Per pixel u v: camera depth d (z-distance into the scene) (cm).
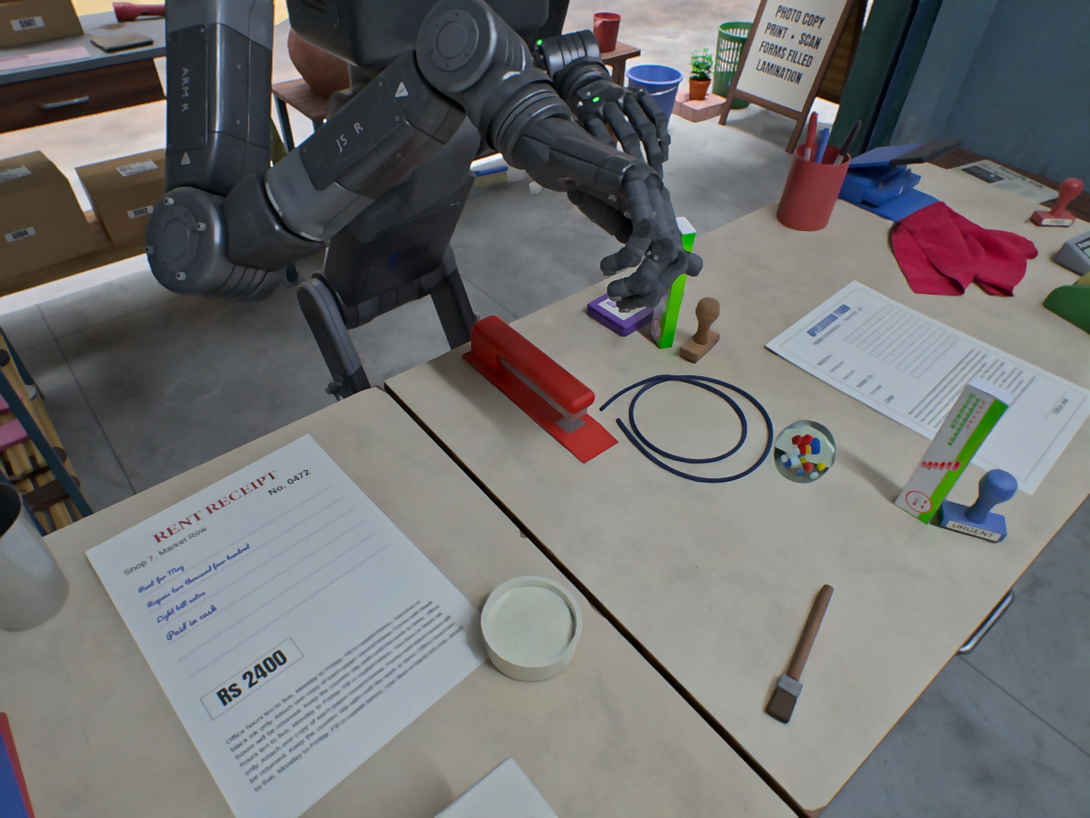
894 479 67.6
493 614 53.4
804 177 97.5
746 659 53.8
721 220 284.9
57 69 168.0
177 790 46.1
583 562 59.8
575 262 259.0
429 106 53.0
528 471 67.1
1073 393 77.3
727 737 50.1
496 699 51.1
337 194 57.2
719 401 75.0
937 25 215.5
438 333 225.9
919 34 220.8
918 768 132.5
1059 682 145.6
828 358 80.6
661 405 74.3
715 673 52.9
